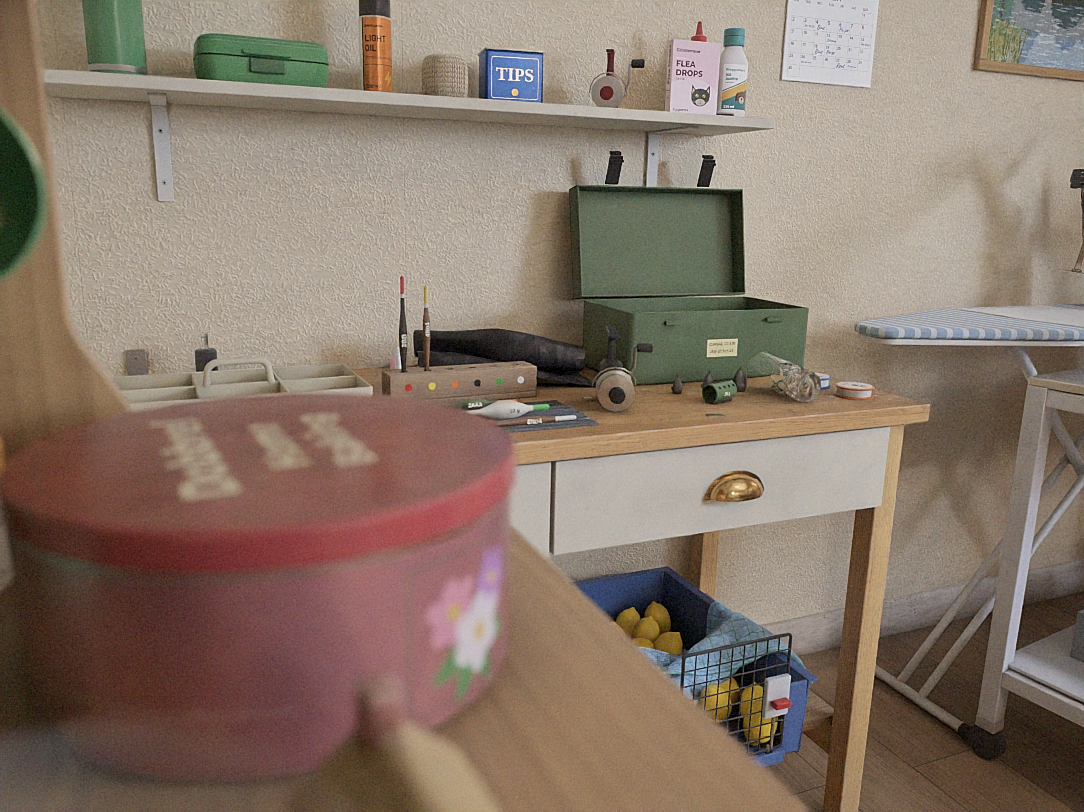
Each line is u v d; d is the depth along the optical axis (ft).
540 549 3.776
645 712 1.233
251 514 1.034
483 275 5.341
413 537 1.081
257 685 1.035
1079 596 8.274
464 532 1.164
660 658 5.143
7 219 1.248
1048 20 6.646
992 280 7.059
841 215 6.315
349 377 4.277
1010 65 6.554
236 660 1.022
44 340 1.629
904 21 6.155
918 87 6.333
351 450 1.307
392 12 4.796
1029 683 5.446
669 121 4.918
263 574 1.006
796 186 6.104
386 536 1.057
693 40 5.219
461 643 1.196
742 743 4.549
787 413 4.185
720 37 5.616
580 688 1.291
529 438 3.647
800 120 5.996
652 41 5.438
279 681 1.039
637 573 5.986
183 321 4.725
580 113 4.698
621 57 5.380
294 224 4.840
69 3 4.207
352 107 4.467
